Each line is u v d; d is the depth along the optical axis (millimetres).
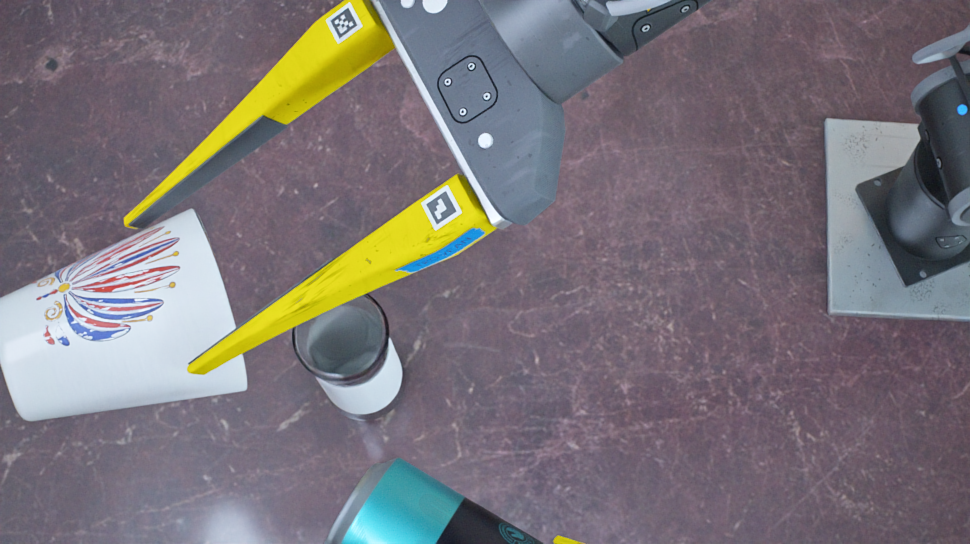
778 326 873
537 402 865
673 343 873
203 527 849
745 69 934
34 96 958
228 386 582
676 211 902
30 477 865
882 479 836
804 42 939
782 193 902
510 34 487
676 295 883
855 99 922
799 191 902
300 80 539
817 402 855
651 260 892
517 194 495
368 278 521
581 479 847
